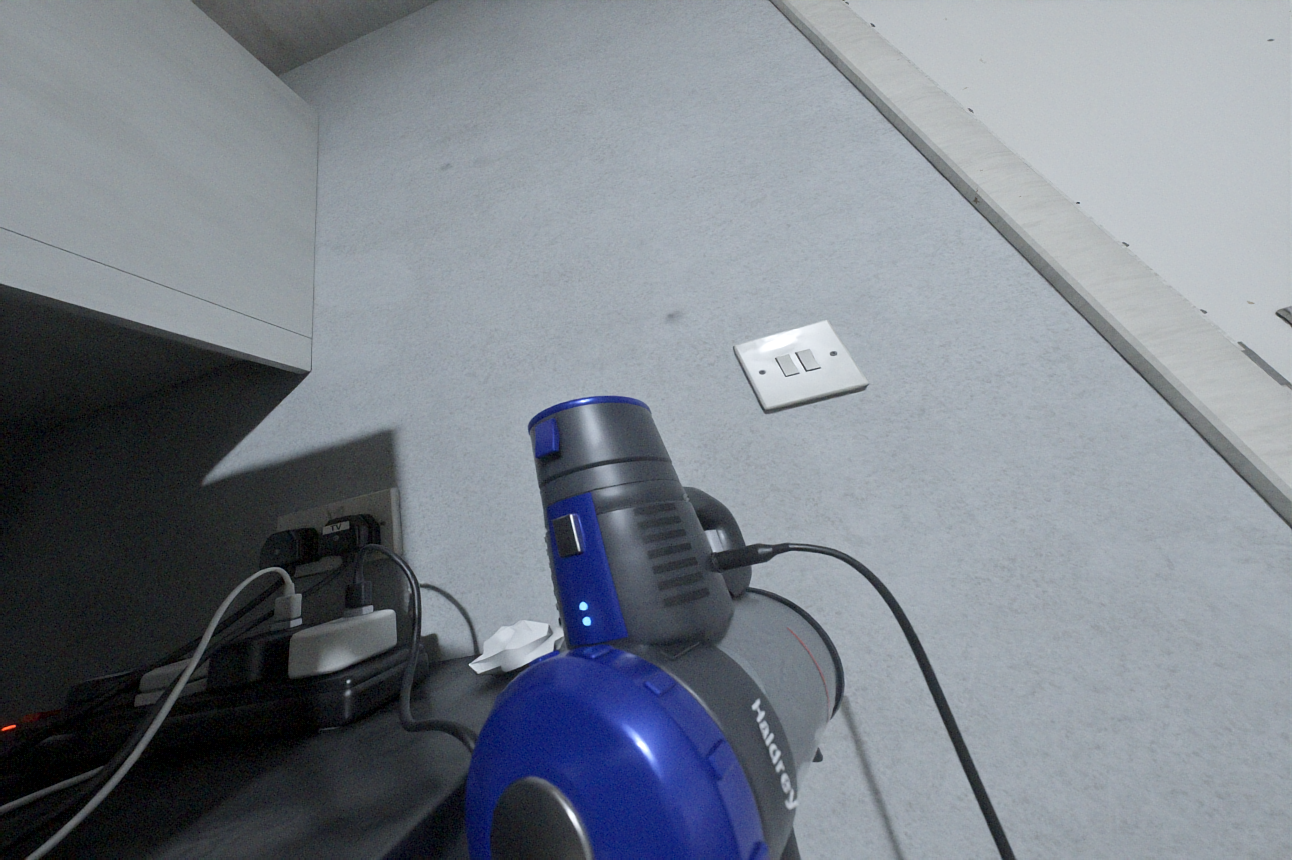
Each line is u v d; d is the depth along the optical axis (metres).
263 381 0.509
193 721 0.232
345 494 0.416
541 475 0.208
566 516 0.180
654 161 0.474
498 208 0.513
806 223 0.393
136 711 0.242
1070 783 0.224
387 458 0.419
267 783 0.173
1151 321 0.280
